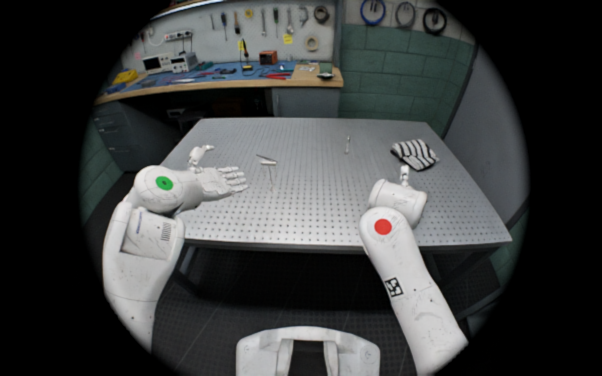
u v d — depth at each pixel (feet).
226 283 3.952
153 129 6.048
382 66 5.781
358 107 6.740
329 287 3.905
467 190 2.508
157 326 3.248
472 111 4.846
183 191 1.023
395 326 3.333
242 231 2.094
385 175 2.736
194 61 5.346
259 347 2.210
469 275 3.916
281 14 4.885
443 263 4.173
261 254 4.435
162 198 0.896
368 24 5.009
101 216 5.133
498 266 3.806
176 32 5.028
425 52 5.352
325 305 3.657
